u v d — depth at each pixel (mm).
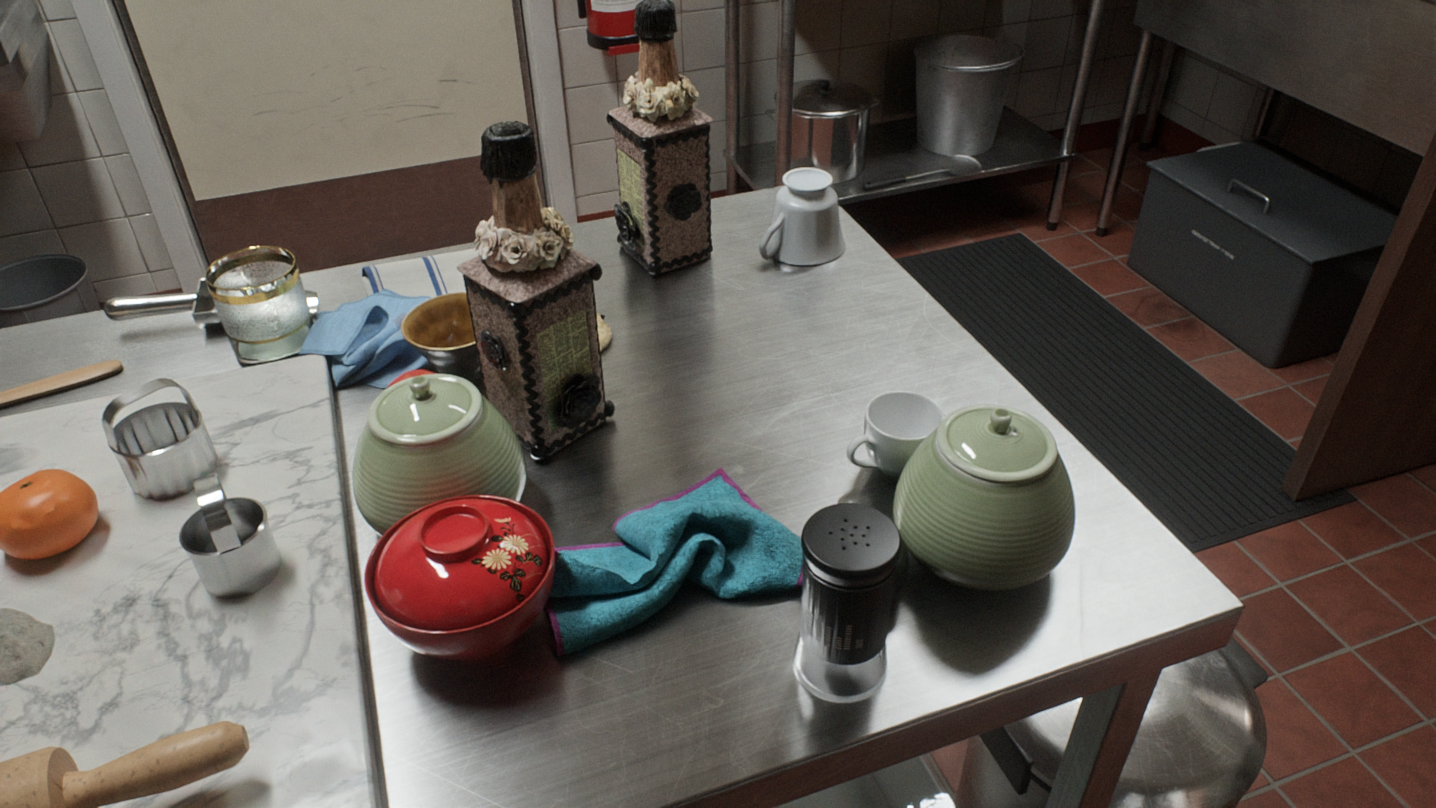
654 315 1015
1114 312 2631
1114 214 3060
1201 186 2531
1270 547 1977
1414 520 2029
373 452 718
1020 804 1172
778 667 676
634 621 695
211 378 899
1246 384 2388
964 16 2960
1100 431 2254
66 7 2187
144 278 2571
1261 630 1819
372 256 2806
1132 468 2154
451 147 2710
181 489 779
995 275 2780
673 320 1007
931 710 648
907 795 1203
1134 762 1091
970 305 2663
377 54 2513
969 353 955
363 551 765
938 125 2792
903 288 1048
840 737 633
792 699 656
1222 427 2260
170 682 643
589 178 2839
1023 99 3201
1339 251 2270
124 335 1001
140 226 2496
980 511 673
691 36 2708
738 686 665
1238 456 2179
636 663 680
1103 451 2198
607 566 733
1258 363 2456
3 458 818
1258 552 1967
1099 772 863
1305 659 1768
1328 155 2839
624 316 1014
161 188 2450
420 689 666
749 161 2830
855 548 596
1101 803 903
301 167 2604
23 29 2029
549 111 2675
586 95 2700
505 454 747
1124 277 2774
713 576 719
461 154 2730
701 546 718
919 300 1029
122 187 2431
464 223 2844
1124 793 1077
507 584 638
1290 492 2068
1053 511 680
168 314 995
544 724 644
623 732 639
